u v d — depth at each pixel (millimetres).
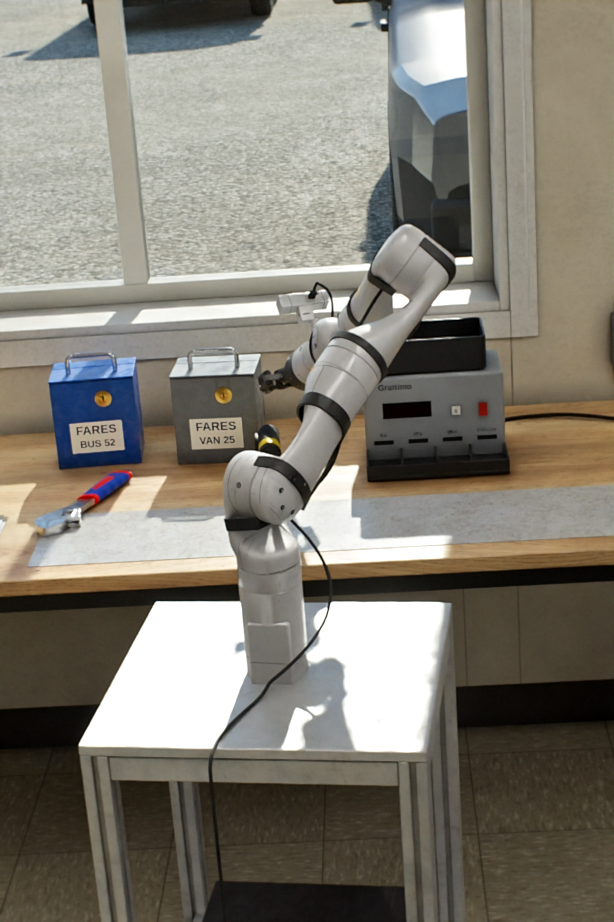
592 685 3696
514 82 3249
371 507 2993
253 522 2377
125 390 3240
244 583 2423
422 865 2315
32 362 3473
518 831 3348
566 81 3252
